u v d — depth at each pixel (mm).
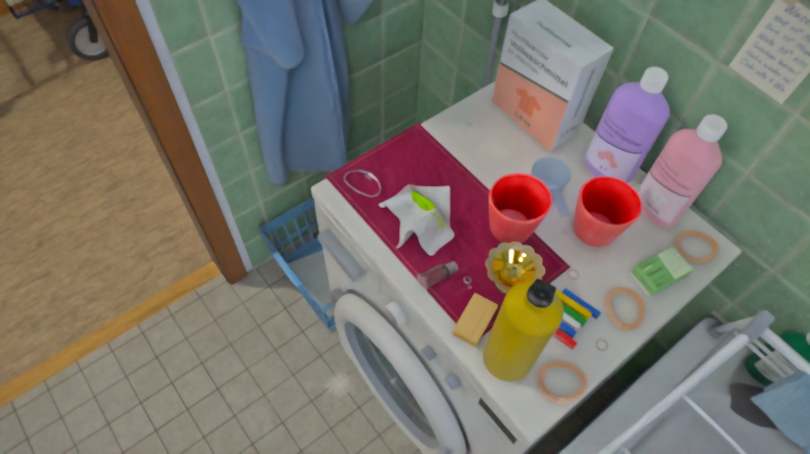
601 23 1144
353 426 1702
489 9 1387
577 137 1198
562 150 1178
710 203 1160
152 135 1383
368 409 1730
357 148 1862
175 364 1788
